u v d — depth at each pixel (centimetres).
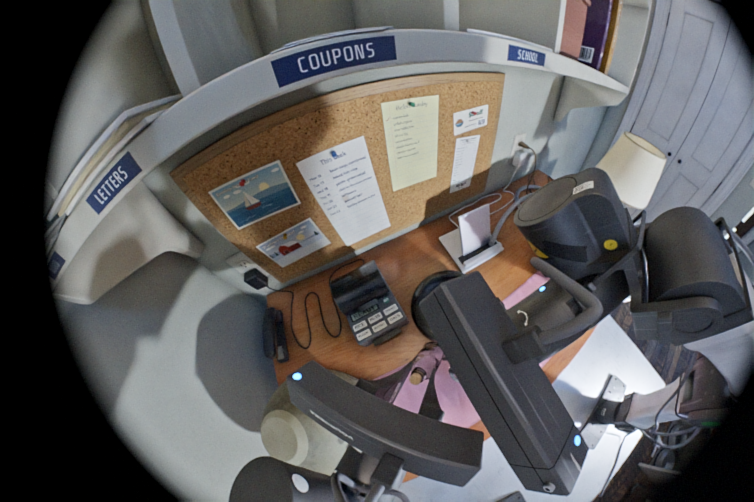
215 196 21.9
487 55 9.6
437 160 43.4
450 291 7.7
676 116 43.7
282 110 21.5
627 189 31.7
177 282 18.8
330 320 40.2
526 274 45.0
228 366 21.1
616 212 6.5
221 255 29.7
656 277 5.5
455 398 27.1
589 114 76.2
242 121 19.9
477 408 5.6
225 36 5.9
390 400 14.8
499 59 10.1
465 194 58.4
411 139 36.2
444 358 18.0
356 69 7.3
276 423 11.6
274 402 14.8
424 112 33.4
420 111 32.9
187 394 9.2
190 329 17.3
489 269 47.5
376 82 25.9
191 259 24.7
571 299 10.0
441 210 57.6
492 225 57.9
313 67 6.3
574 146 90.5
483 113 40.2
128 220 8.9
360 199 39.6
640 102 62.3
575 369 28.6
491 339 6.5
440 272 43.9
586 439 14.8
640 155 26.5
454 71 31.8
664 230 6.0
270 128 22.0
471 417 23.8
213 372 16.9
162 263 16.5
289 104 22.6
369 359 33.8
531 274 44.8
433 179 47.0
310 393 7.1
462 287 8.2
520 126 53.0
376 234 49.6
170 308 15.0
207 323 22.1
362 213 42.4
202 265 27.6
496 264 48.3
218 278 31.5
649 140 67.5
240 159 21.7
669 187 62.9
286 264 39.7
